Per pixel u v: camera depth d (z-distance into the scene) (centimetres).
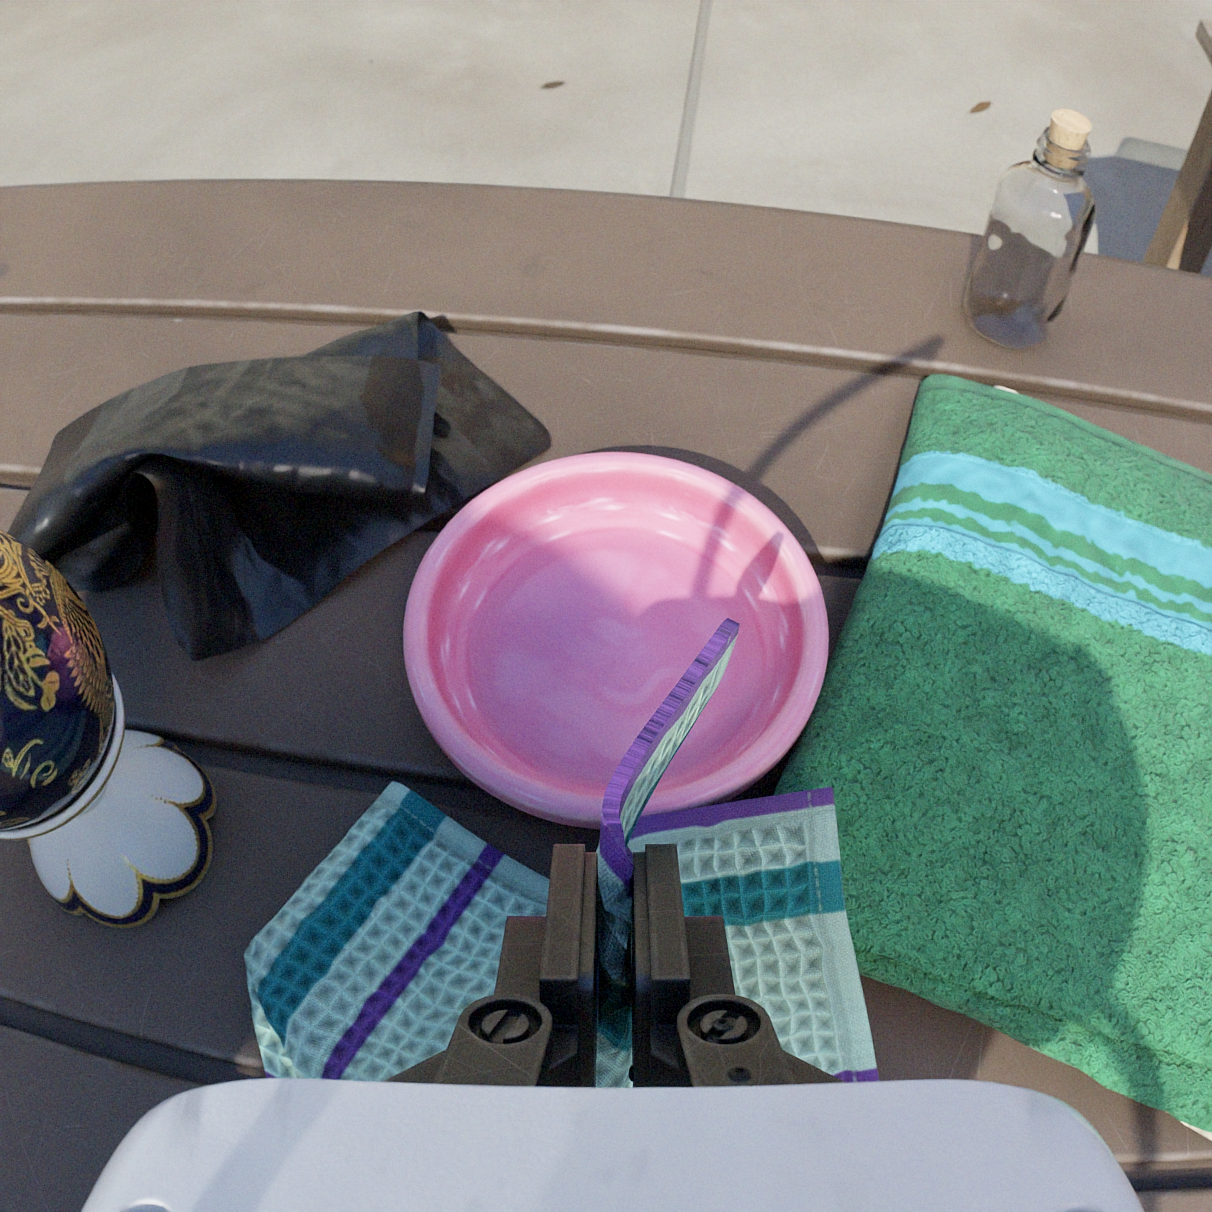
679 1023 13.0
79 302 44.3
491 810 32.1
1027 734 29.0
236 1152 8.8
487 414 39.0
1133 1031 24.3
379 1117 9.4
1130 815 27.5
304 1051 25.5
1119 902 26.2
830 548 36.1
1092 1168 8.4
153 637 34.6
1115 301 42.9
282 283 44.0
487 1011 13.5
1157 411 40.4
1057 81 153.0
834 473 37.8
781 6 164.0
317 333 42.2
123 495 32.9
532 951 15.5
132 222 47.0
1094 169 139.4
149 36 166.6
